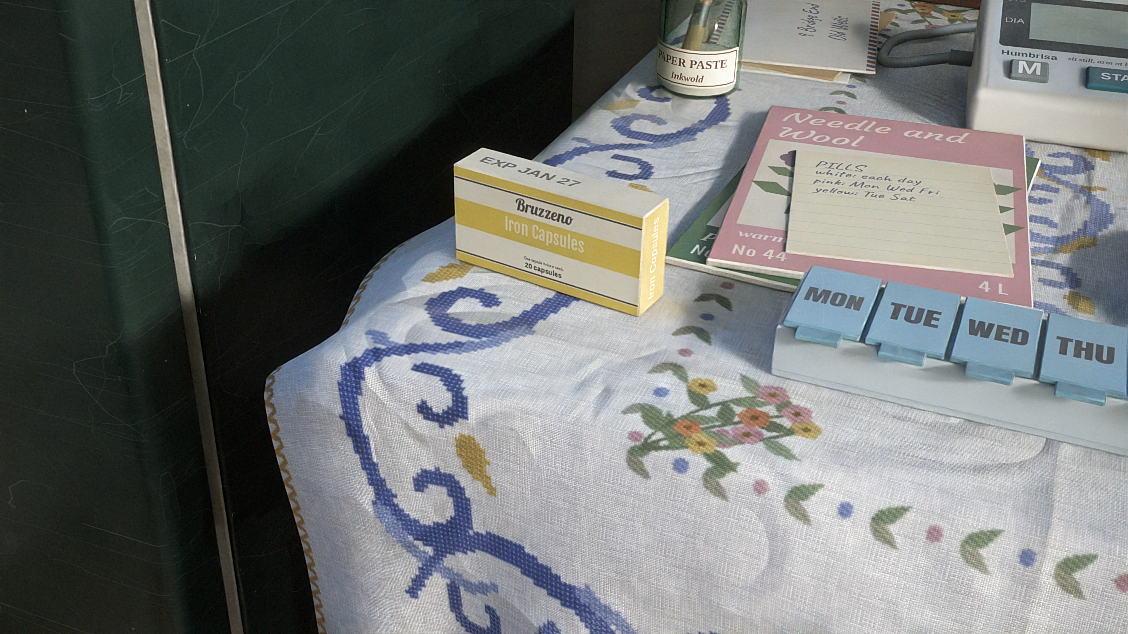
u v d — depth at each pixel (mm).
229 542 855
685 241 623
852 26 918
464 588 566
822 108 793
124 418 735
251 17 743
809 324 511
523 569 536
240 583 870
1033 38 774
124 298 694
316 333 892
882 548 463
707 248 617
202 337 769
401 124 945
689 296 585
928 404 507
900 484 469
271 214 807
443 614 579
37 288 711
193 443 780
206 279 756
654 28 1389
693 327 561
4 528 835
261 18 752
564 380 523
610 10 1398
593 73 1442
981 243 616
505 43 1090
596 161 715
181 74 694
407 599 581
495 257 596
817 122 750
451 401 520
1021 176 689
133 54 655
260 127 775
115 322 700
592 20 1412
